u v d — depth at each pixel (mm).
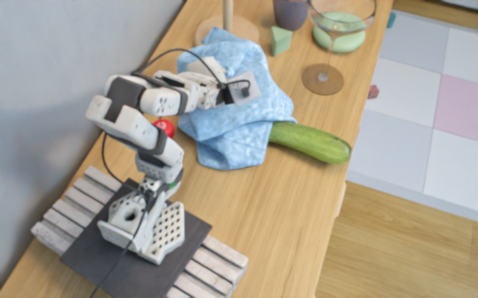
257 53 775
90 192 661
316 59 870
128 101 433
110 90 438
